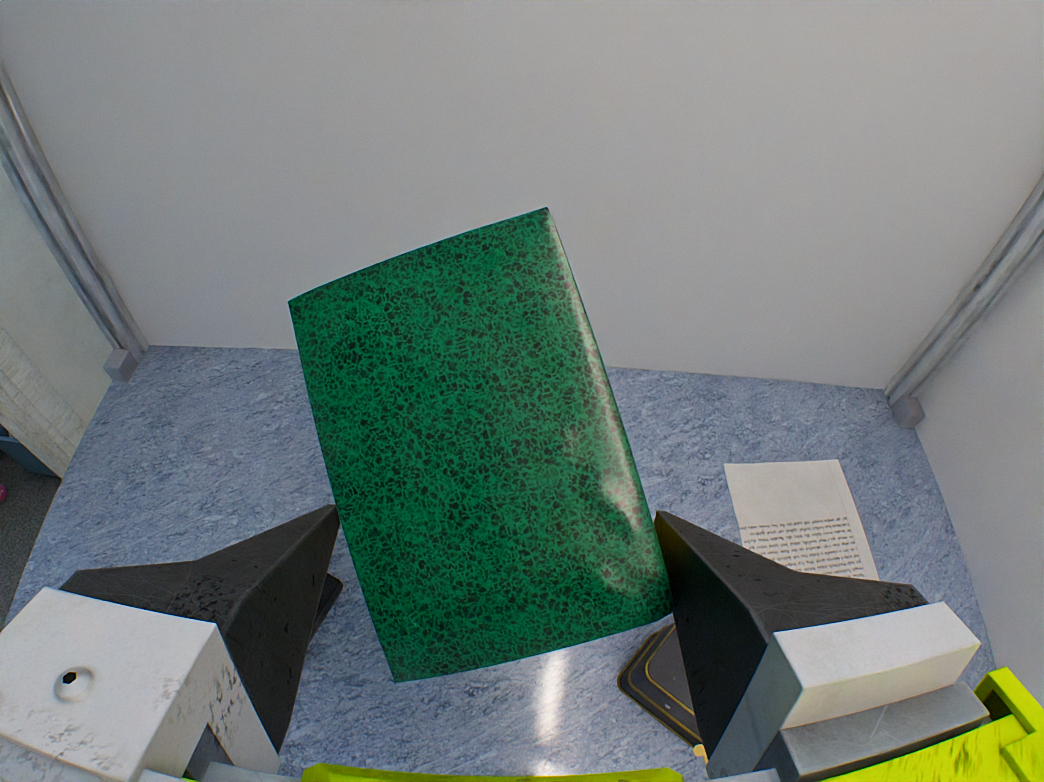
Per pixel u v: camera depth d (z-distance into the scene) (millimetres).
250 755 67
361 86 309
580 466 109
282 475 443
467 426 113
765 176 351
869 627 64
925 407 499
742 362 528
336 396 116
